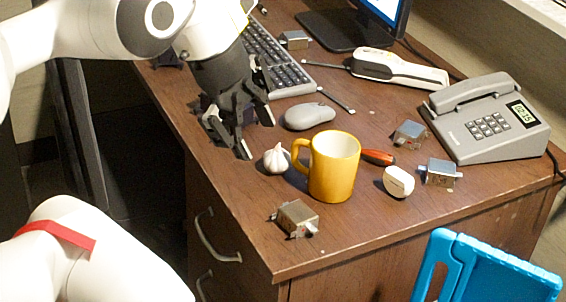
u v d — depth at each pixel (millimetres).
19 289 584
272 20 1646
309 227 1011
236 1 778
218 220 1187
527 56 1319
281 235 1016
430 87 1398
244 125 1229
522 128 1209
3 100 542
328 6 1749
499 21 1368
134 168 1536
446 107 1279
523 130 1204
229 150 1184
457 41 1508
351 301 1117
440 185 1145
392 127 1289
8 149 1685
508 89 1284
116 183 1495
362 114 1319
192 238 1381
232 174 1128
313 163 1059
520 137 1195
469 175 1182
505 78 1283
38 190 2143
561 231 1340
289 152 1194
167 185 1504
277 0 1754
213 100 836
